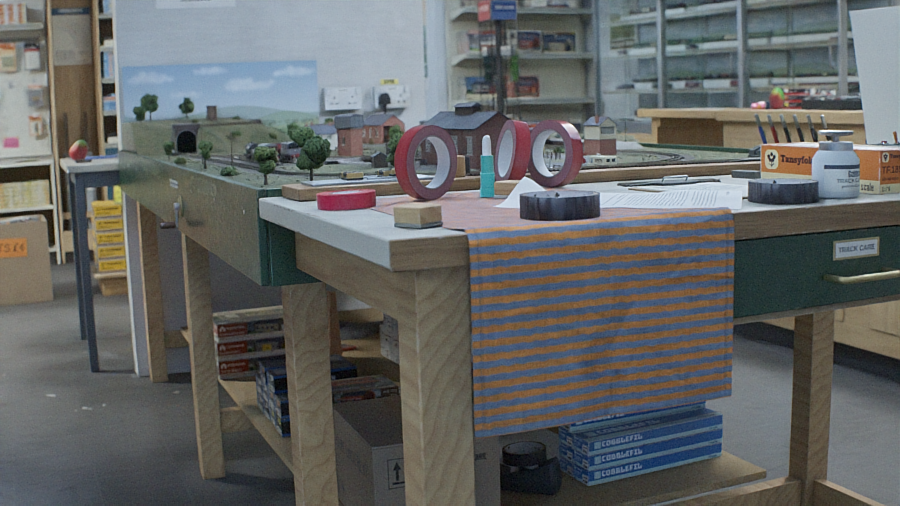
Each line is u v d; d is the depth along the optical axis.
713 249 1.179
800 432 2.156
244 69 3.923
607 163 1.854
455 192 1.556
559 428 2.228
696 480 2.140
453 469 1.121
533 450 2.175
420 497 1.121
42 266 5.554
